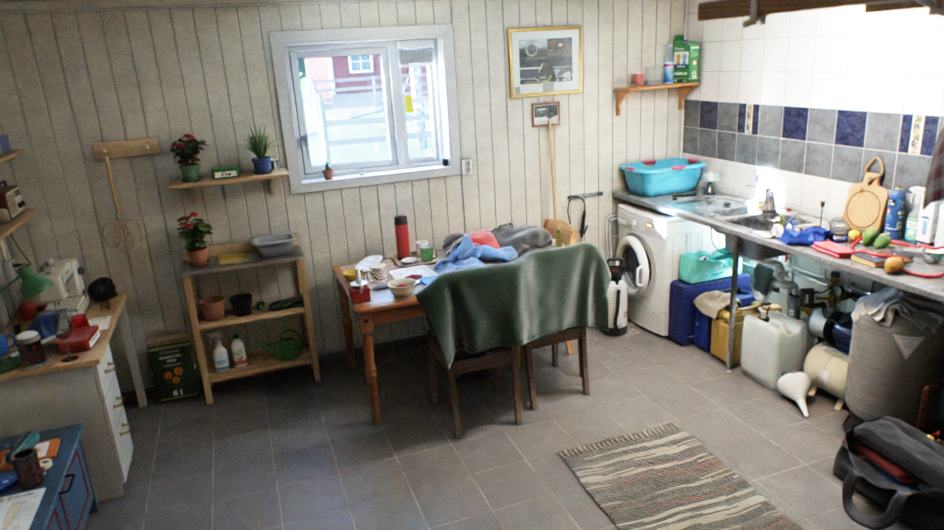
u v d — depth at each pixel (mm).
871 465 2991
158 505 3218
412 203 4545
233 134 4047
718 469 3222
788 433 3498
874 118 3587
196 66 3883
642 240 4724
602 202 5047
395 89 4408
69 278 3546
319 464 3470
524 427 3699
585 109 4798
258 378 4469
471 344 3430
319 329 4551
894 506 2744
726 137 4680
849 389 3366
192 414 4052
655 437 3518
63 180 3807
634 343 4658
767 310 4039
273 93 4062
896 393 3160
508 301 3433
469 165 4568
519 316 3464
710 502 3002
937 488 2691
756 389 3954
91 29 3662
